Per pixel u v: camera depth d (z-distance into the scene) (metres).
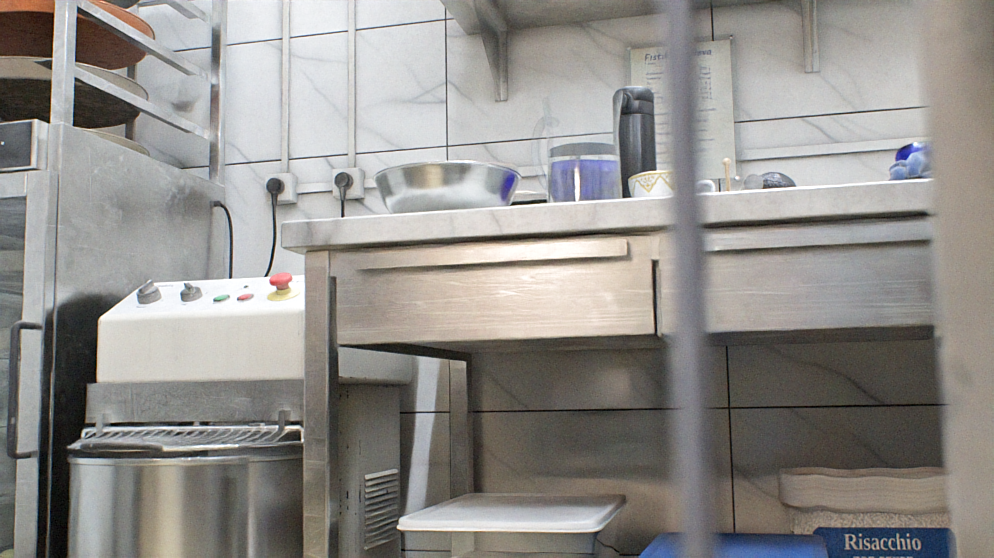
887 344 1.963
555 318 1.328
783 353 2.010
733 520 2.002
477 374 2.166
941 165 0.253
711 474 0.183
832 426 1.972
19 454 1.647
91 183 1.838
